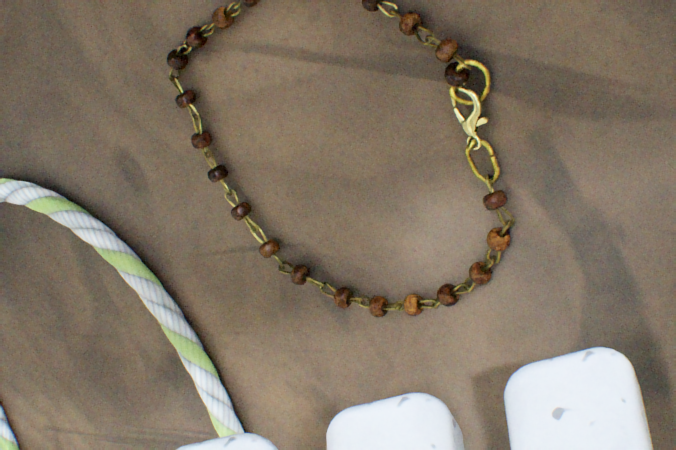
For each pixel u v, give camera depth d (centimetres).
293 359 24.7
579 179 18.8
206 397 26.0
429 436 12.8
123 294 27.2
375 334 23.0
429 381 22.6
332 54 20.7
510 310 20.8
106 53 24.2
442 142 20.1
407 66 19.9
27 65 25.9
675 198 17.9
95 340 28.7
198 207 24.5
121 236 26.4
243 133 22.8
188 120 23.6
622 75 17.6
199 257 25.1
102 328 28.3
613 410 12.1
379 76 20.3
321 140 21.7
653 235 18.4
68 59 25.0
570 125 18.5
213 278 25.1
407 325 22.4
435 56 19.5
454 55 18.9
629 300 19.2
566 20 17.8
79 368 29.6
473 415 22.3
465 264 20.9
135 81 24.0
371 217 21.8
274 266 23.8
